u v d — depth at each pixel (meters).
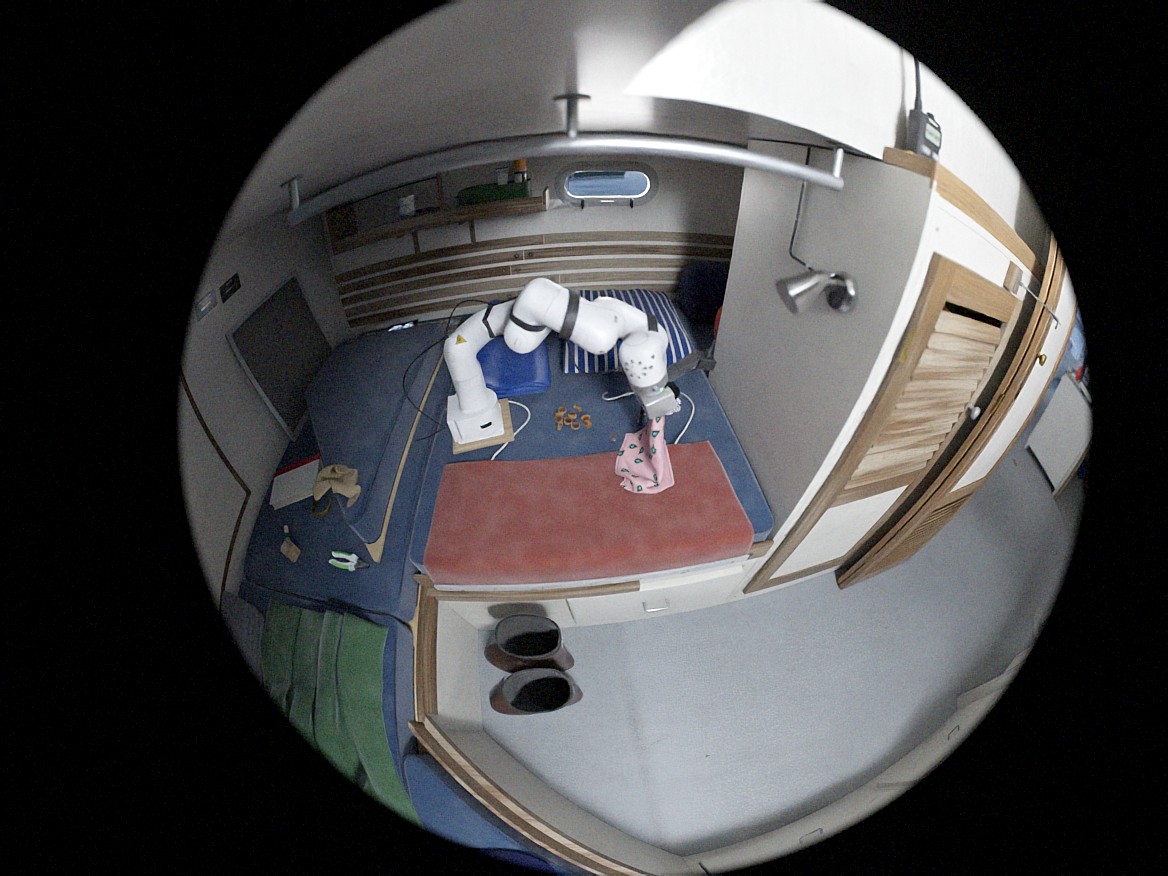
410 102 0.157
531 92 0.235
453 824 0.225
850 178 0.401
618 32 0.094
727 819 0.528
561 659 0.798
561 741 0.754
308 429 0.880
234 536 0.484
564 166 1.110
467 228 1.202
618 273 1.471
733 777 0.658
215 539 0.377
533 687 0.746
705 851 0.421
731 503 0.804
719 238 1.416
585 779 0.658
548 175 1.127
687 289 1.343
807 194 0.521
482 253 1.293
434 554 0.653
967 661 0.761
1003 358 0.511
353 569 0.582
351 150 0.263
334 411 0.798
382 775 0.256
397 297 1.311
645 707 0.861
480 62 0.114
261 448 0.708
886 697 0.777
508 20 0.064
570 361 1.069
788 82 0.255
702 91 0.269
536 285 0.601
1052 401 1.401
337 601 0.523
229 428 0.539
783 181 0.581
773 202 0.638
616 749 0.748
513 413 0.991
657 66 0.244
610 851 0.337
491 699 0.794
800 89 0.261
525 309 0.617
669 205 1.293
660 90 0.267
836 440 0.563
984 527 1.278
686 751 0.744
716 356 1.086
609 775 0.676
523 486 0.809
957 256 0.325
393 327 1.311
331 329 1.172
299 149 0.122
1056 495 1.297
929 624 0.961
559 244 1.340
